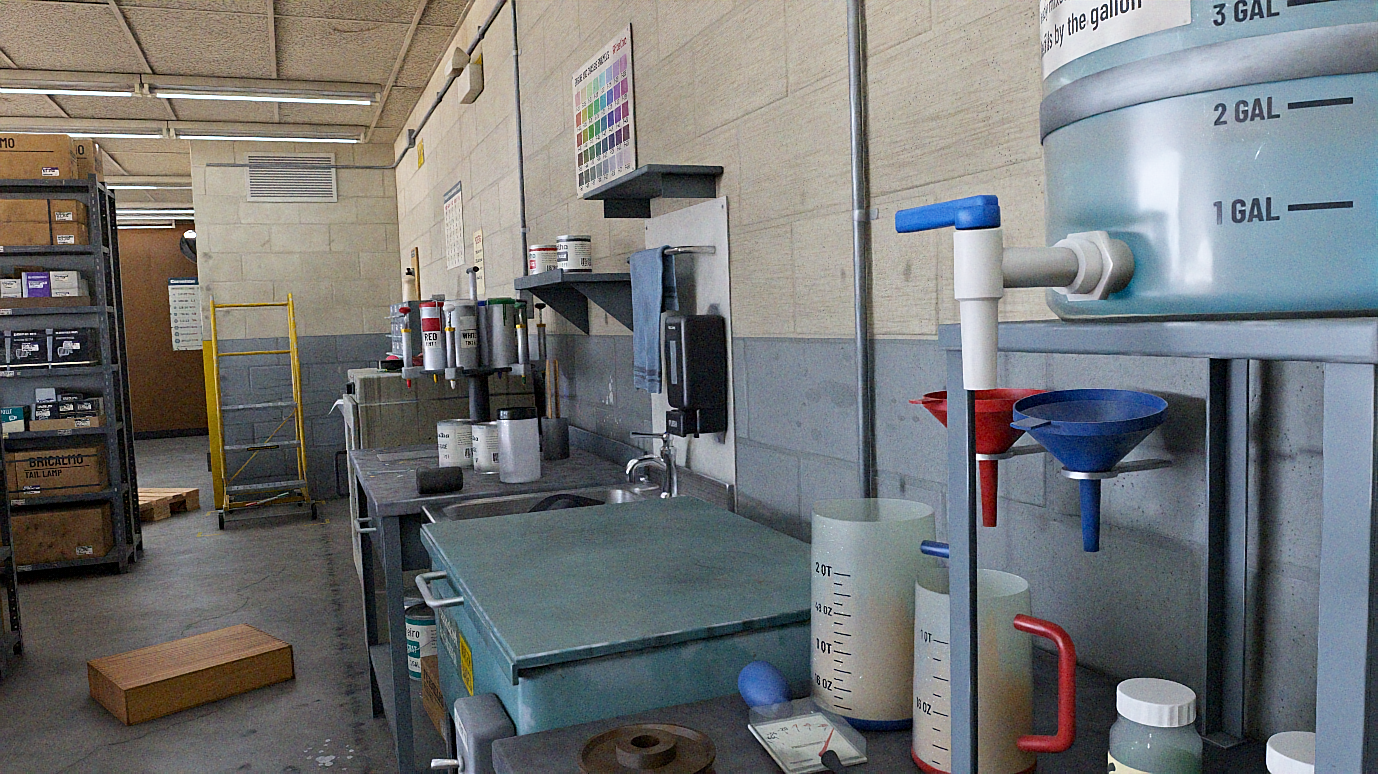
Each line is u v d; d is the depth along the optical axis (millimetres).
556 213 3108
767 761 889
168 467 9327
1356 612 470
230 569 5216
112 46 4520
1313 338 477
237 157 6904
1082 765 855
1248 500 899
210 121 6253
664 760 821
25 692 3468
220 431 6284
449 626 1520
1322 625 486
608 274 2358
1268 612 885
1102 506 1067
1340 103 512
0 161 4901
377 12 4223
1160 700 713
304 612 4377
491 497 2267
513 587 1279
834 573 952
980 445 1061
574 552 1461
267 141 6973
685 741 871
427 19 4357
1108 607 1068
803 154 1628
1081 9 614
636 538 1539
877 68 1412
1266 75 525
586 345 2887
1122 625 1051
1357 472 465
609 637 1065
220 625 4218
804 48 1601
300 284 7117
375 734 3035
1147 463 965
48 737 3068
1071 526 1114
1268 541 883
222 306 6749
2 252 5146
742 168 1844
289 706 3281
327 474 7265
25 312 4955
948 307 1296
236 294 6956
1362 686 469
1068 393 1004
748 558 1387
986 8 1190
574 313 2824
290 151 7035
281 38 4550
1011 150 1165
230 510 6787
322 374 7211
